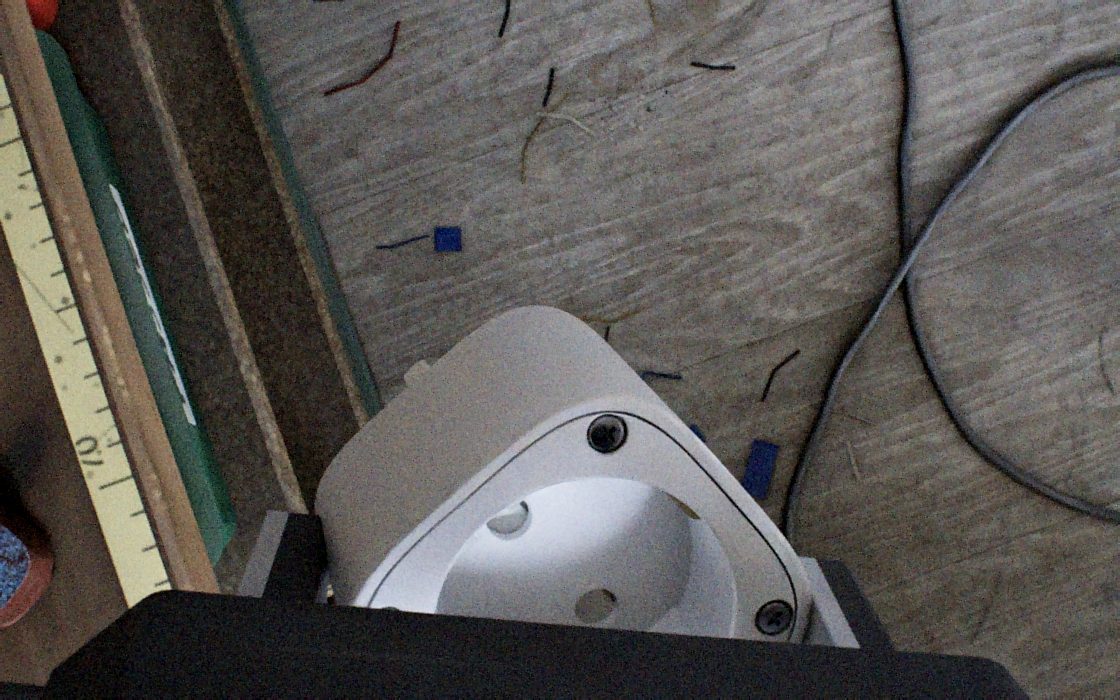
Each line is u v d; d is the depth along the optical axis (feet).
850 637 0.782
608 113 4.541
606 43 4.553
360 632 0.646
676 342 4.496
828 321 4.481
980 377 4.453
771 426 4.471
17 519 1.694
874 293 4.480
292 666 0.619
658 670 0.644
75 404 1.725
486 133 4.553
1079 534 4.416
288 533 0.837
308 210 3.986
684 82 4.537
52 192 1.741
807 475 4.459
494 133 4.552
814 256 4.493
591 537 0.853
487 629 0.659
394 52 4.579
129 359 1.775
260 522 2.866
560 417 0.768
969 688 0.654
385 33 4.583
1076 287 4.456
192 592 0.659
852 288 4.483
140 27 2.958
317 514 0.880
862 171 4.501
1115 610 4.399
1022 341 4.454
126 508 1.716
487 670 0.631
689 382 4.488
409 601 0.778
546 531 0.847
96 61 2.929
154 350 2.559
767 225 4.504
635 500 0.853
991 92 4.498
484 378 0.832
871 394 4.464
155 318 2.725
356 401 3.863
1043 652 4.402
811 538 4.448
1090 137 4.478
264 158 3.908
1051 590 4.411
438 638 0.649
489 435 0.782
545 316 0.870
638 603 0.870
